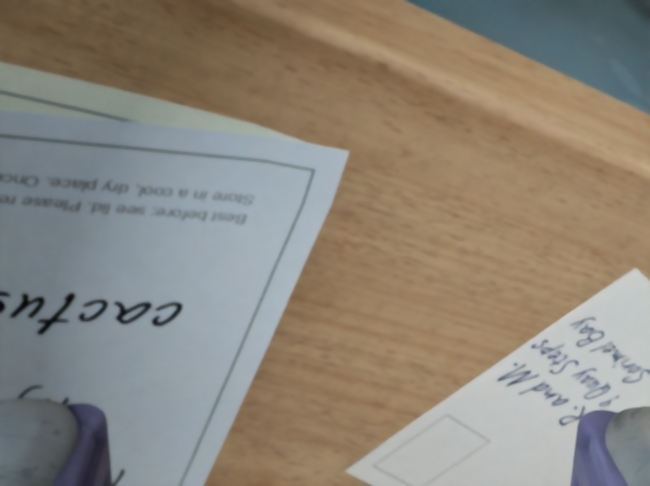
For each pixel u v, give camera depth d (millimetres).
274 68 296
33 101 280
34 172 292
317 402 390
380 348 381
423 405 408
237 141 305
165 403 365
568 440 448
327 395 389
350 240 345
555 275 383
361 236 345
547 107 344
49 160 291
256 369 367
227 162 309
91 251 315
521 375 412
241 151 308
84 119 286
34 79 276
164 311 338
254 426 389
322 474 418
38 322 326
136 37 278
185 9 277
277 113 306
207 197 315
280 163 314
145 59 283
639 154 364
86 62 278
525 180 349
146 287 330
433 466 434
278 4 287
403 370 392
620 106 379
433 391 405
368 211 339
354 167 326
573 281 387
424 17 332
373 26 310
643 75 460
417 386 400
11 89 276
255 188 318
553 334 402
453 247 360
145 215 312
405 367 392
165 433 374
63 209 303
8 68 272
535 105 340
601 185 360
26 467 99
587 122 355
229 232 325
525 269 376
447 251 360
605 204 367
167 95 292
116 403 358
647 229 380
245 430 389
